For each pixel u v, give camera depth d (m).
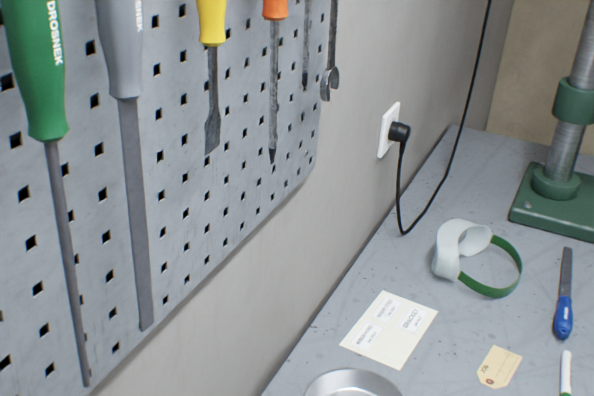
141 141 0.568
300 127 0.881
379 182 1.404
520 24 2.523
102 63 0.497
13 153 0.441
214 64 0.579
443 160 1.743
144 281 0.559
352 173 1.211
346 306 1.229
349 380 1.038
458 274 1.331
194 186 0.669
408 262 1.355
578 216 1.474
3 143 0.431
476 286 1.252
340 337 1.158
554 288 1.311
